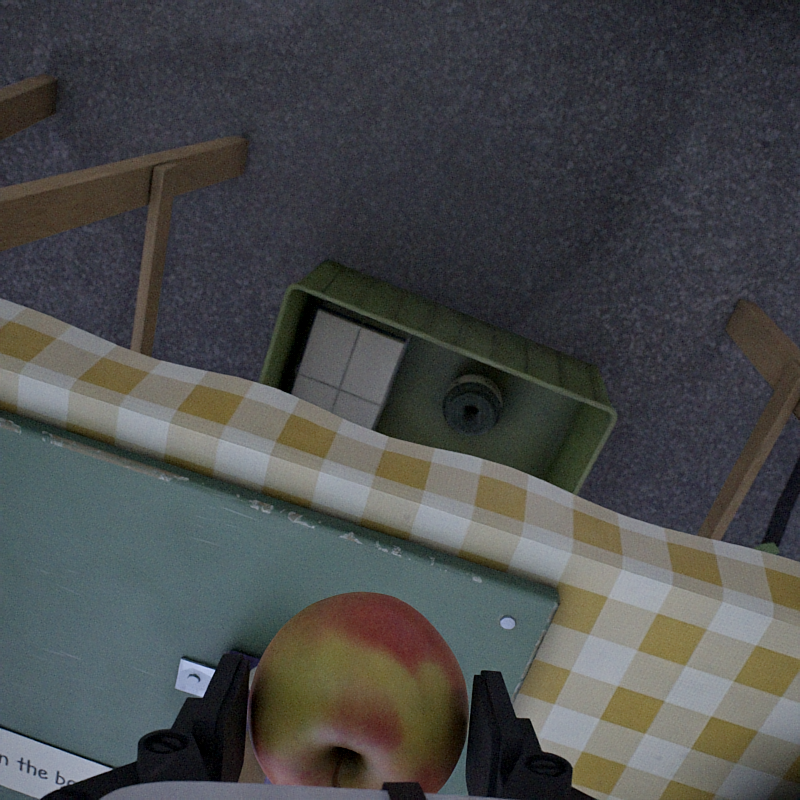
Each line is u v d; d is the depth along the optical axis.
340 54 1.015
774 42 0.943
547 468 1.214
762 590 0.406
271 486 0.405
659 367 1.130
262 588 0.417
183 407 0.406
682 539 0.427
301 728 0.213
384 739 0.210
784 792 0.442
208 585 0.422
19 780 0.510
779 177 1.004
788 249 1.039
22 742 0.494
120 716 0.473
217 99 1.060
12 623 0.454
